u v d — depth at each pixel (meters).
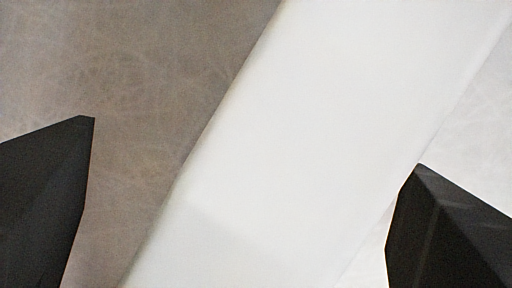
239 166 0.092
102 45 0.197
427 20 0.087
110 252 0.205
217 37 0.193
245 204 0.093
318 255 0.093
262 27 0.191
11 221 0.093
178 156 0.198
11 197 0.097
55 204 0.109
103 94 0.198
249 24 0.191
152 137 0.198
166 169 0.199
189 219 0.095
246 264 0.095
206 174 0.093
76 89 0.199
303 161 0.091
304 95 0.090
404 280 0.121
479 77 0.186
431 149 0.190
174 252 0.097
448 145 0.189
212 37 0.193
